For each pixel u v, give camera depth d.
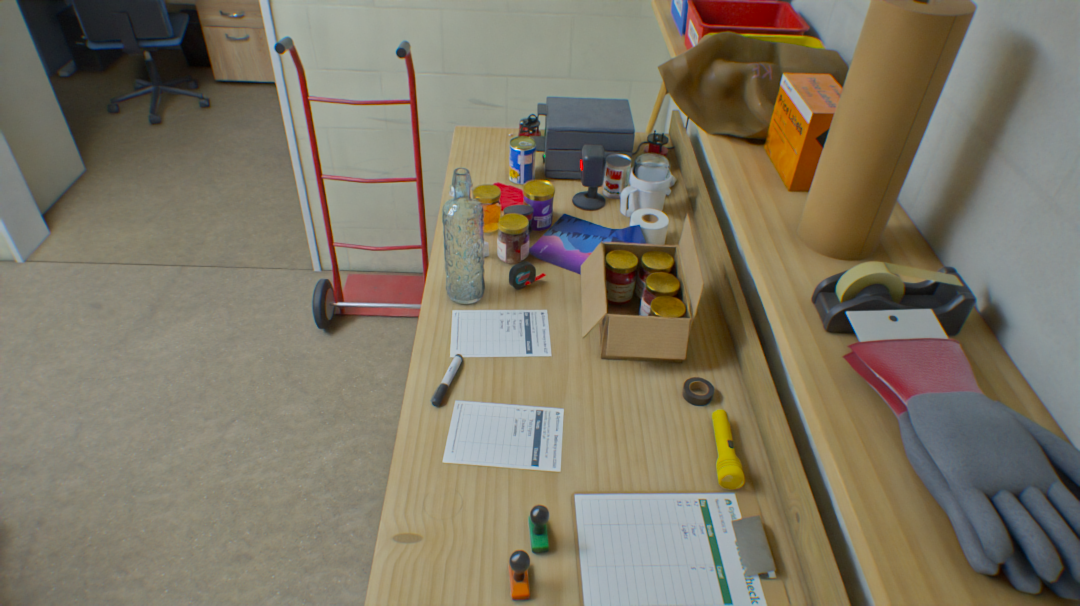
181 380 2.626
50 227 3.322
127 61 4.790
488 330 1.553
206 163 3.815
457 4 2.435
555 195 1.987
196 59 4.723
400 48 2.094
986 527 0.560
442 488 1.242
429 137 2.750
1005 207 0.795
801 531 1.151
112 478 2.294
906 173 0.841
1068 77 0.708
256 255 3.218
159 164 3.789
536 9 2.446
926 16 0.715
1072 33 0.705
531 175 2.017
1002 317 0.795
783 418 1.287
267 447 2.410
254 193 3.608
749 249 0.922
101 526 2.163
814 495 1.278
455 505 1.217
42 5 4.463
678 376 1.470
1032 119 0.757
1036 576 0.558
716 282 1.690
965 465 0.603
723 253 1.668
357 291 3.041
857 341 0.789
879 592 0.572
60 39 4.645
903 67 0.750
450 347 1.508
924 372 0.698
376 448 2.424
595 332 1.563
